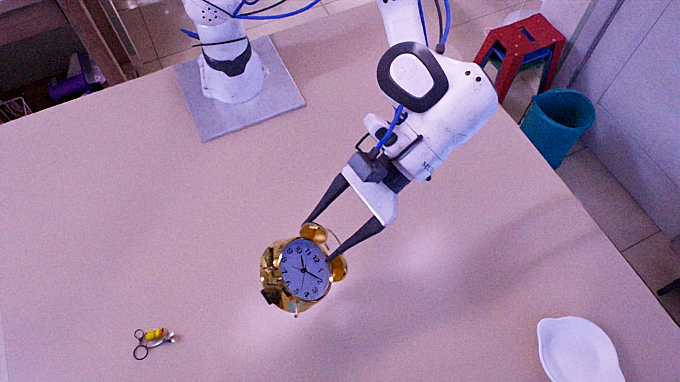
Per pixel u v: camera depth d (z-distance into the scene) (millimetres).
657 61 1632
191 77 1260
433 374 899
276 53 1303
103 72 1658
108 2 2034
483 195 1092
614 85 1845
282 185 1108
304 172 1125
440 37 685
